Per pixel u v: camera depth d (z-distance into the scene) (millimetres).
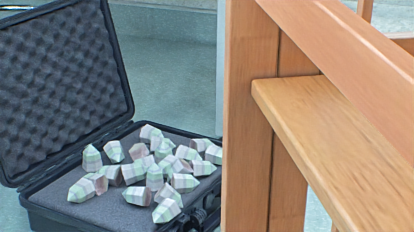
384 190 540
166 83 1996
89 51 1467
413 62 358
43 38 1358
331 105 684
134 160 1376
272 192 825
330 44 439
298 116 660
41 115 1353
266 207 834
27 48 1321
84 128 1470
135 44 2292
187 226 1302
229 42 722
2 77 1275
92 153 1364
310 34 474
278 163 807
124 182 1343
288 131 632
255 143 787
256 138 784
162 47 2270
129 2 2333
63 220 1236
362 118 658
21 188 1304
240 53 729
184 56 2198
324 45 450
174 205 1218
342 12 437
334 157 587
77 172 1374
